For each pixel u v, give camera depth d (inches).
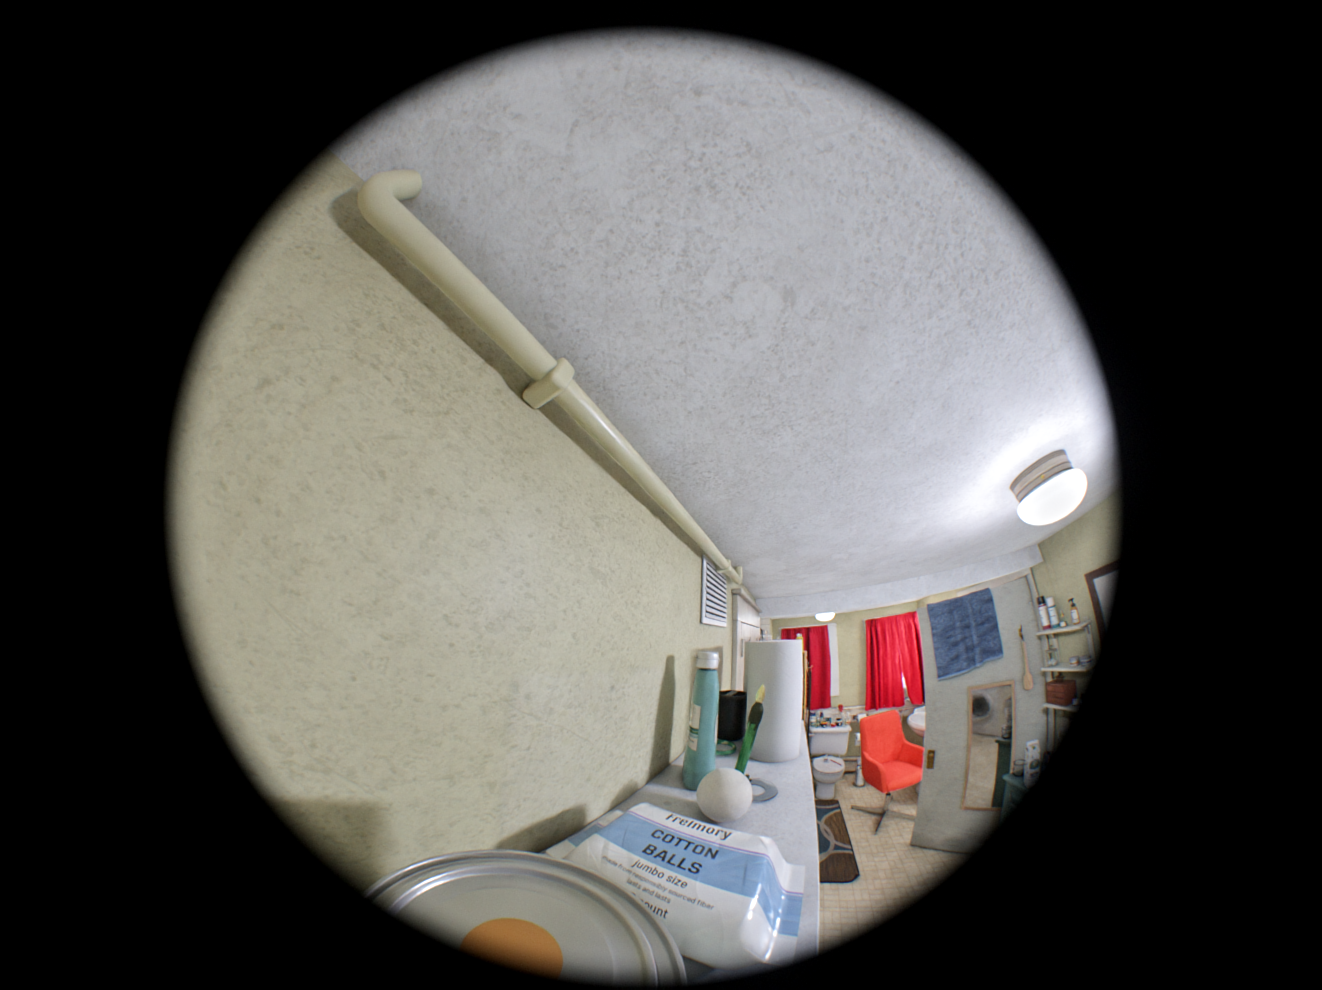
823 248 4.26
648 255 5.64
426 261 3.52
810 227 3.85
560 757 6.14
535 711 6.11
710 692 11.60
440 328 5.27
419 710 3.45
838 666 90.41
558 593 8.25
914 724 43.11
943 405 7.13
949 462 9.98
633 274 6.23
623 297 6.98
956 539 19.61
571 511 9.61
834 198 2.82
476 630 5.44
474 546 5.97
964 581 29.13
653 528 15.42
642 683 11.32
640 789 8.63
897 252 3.29
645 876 2.34
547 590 7.87
